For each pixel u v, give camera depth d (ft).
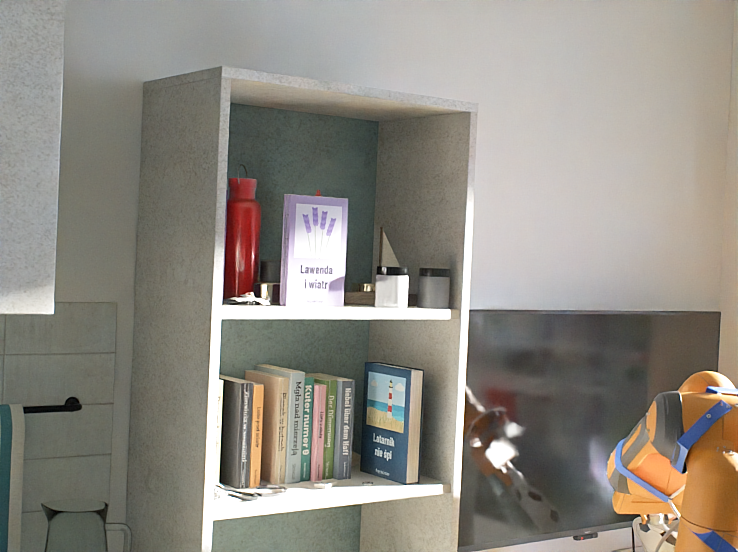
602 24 9.181
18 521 6.334
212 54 7.163
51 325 6.613
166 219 6.593
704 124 9.976
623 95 9.361
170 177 6.564
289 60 7.492
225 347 7.280
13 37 5.350
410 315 6.956
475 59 8.421
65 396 6.681
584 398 8.702
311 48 7.587
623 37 9.331
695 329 9.432
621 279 9.446
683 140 9.823
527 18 8.704
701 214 10.007
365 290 7.451
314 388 7.092
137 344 6.865
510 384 8.248
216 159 6.131
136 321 6.884
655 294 9.701
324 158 7.655
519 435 8.323
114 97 6.798
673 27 9.683
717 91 10.060
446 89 8.273
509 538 8.310
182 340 6.398
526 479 8.384
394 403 7.202
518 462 8.329
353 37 7.779
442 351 7.301
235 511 6.304
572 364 8.610
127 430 6.942
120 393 6.905
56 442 6.661
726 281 10.149
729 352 10.107
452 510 7.192
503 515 8.266
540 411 8.436
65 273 6.671
